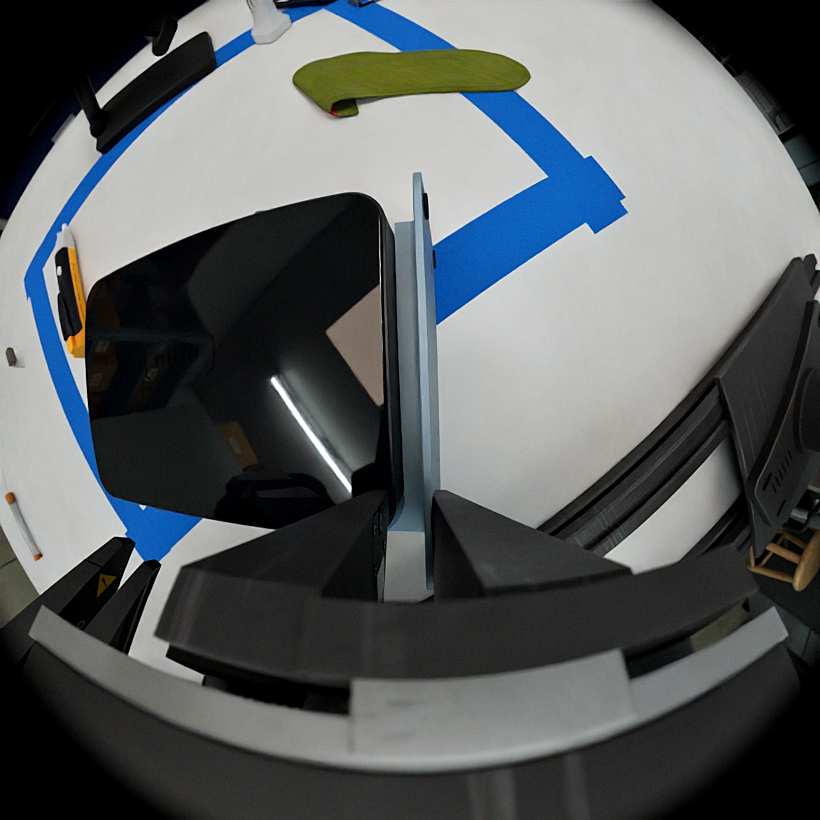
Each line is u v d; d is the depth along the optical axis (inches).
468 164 6.12
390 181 6.20
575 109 5.75
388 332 4.71
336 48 5.45
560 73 5.53
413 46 5.46
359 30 5.31
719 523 7.14
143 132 5.67
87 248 6.22
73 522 7.54
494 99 5.78
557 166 6.06
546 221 6.29
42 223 5.91
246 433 5.12
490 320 6.63
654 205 6.11
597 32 5.01
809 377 4.62
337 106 5.76
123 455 5.65
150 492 5.66
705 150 5.66
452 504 3.40
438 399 6.71
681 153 5.77
